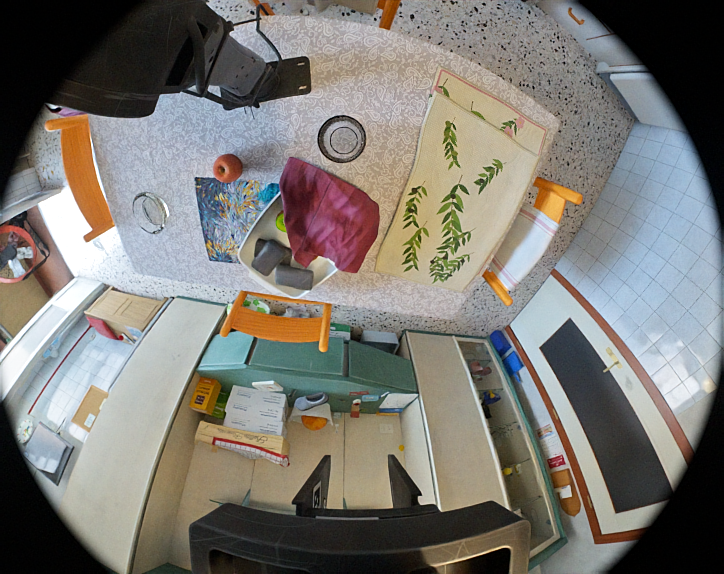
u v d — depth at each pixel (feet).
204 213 1.414
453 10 1.365
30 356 1.834
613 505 1.462
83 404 2.763
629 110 1.485
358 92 0.945
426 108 1.000
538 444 4.065
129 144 0.894
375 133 1.127
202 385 3.880
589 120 2.084
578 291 3.908
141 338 3.936
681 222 1.260
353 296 2.072
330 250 1.554
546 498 2.701
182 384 3.469
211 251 1.659
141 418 2.615
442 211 1.469
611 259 2.992
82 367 3.399
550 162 2.921
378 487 3.884
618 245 2.790
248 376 3.837
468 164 1.213
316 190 1.227
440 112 0.980
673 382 1.306
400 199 1.402
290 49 0.726
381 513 0.178
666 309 1.673
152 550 1.262
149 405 2.866
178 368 3.686
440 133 1.077
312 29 0.647
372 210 1.353
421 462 3.778
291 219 1.365
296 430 4.598
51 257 3.510
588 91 1.689
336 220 1.343
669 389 1.351
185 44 0.166
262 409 3.964
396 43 0.719
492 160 1.173
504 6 1.108
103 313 3.998
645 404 1.761
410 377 4.914
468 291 2.052
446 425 4.147
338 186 1.185
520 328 5.888
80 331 4.081
